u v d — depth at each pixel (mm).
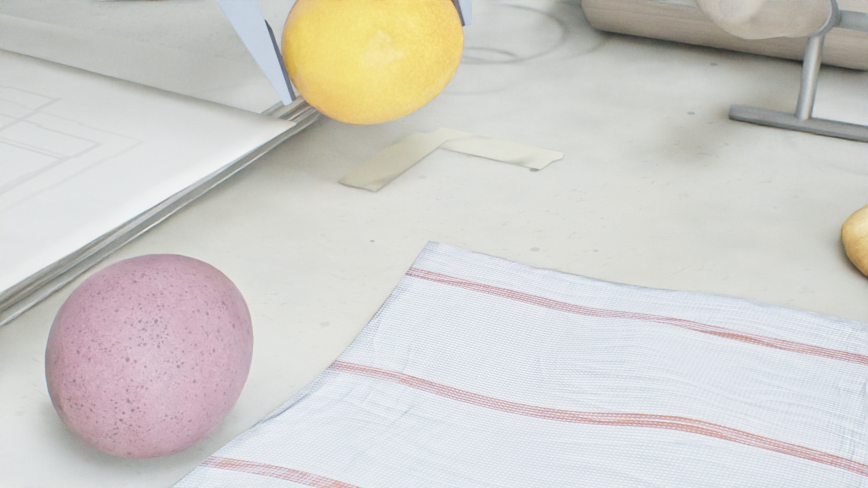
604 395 662
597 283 736
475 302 726
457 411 662
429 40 755
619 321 707
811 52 848
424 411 662
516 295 729
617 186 812
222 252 767
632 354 679
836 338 698
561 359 687
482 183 817
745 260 753
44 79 871
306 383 681
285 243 773
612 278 743
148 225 783
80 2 1011
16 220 751
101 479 632
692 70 917
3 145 811
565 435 647
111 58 894
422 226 784
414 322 714
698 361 682
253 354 699
